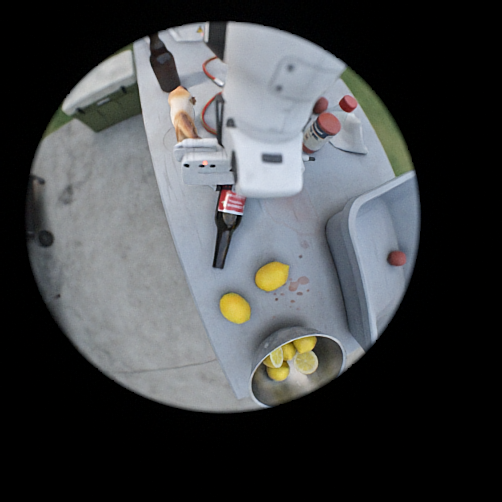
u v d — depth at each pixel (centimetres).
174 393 93.7
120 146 114.5
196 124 37.0
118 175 111.9
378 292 32.3
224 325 32.2
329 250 34.0
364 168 36.4
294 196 35.3
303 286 33.2
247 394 30.0
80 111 84.7
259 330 32.1
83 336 97.7
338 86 39.5
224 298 29.3
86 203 109.5
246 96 9.4
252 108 9.9
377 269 33.0
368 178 36.1
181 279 104.5
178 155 19.0
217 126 13.6
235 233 34.4
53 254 104.7
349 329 31.8
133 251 106.1
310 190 35.5
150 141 36.6
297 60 5.8
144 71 39.4
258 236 34.3
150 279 104.2
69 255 105.0
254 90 8.7
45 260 104.0
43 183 109.5
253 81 8.0
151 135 36.7
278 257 33.9
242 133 12.1
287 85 7.3
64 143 115.5
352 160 36.5
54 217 108.1
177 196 35.1
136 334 99.5
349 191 35.6
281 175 12.6
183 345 99.2
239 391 30.1
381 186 22.5
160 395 93.0
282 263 31.1
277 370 26.4
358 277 21.9
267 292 33.1
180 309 102.2
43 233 97.2
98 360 95.4
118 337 98.8
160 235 107.5
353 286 26.3
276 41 5.3
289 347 28.4
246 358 31.3
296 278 33.4
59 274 103.0
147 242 106.9
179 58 40.0
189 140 16.9
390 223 34.2
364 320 21.5
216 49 9.4
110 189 110.7
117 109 101.1
